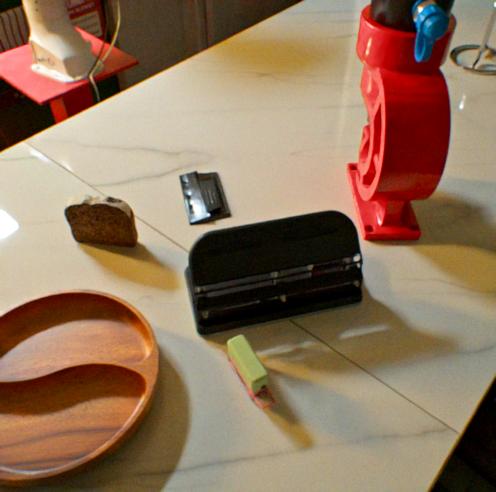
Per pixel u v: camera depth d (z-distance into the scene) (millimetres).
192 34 2498
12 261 807
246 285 747
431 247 834
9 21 1820
